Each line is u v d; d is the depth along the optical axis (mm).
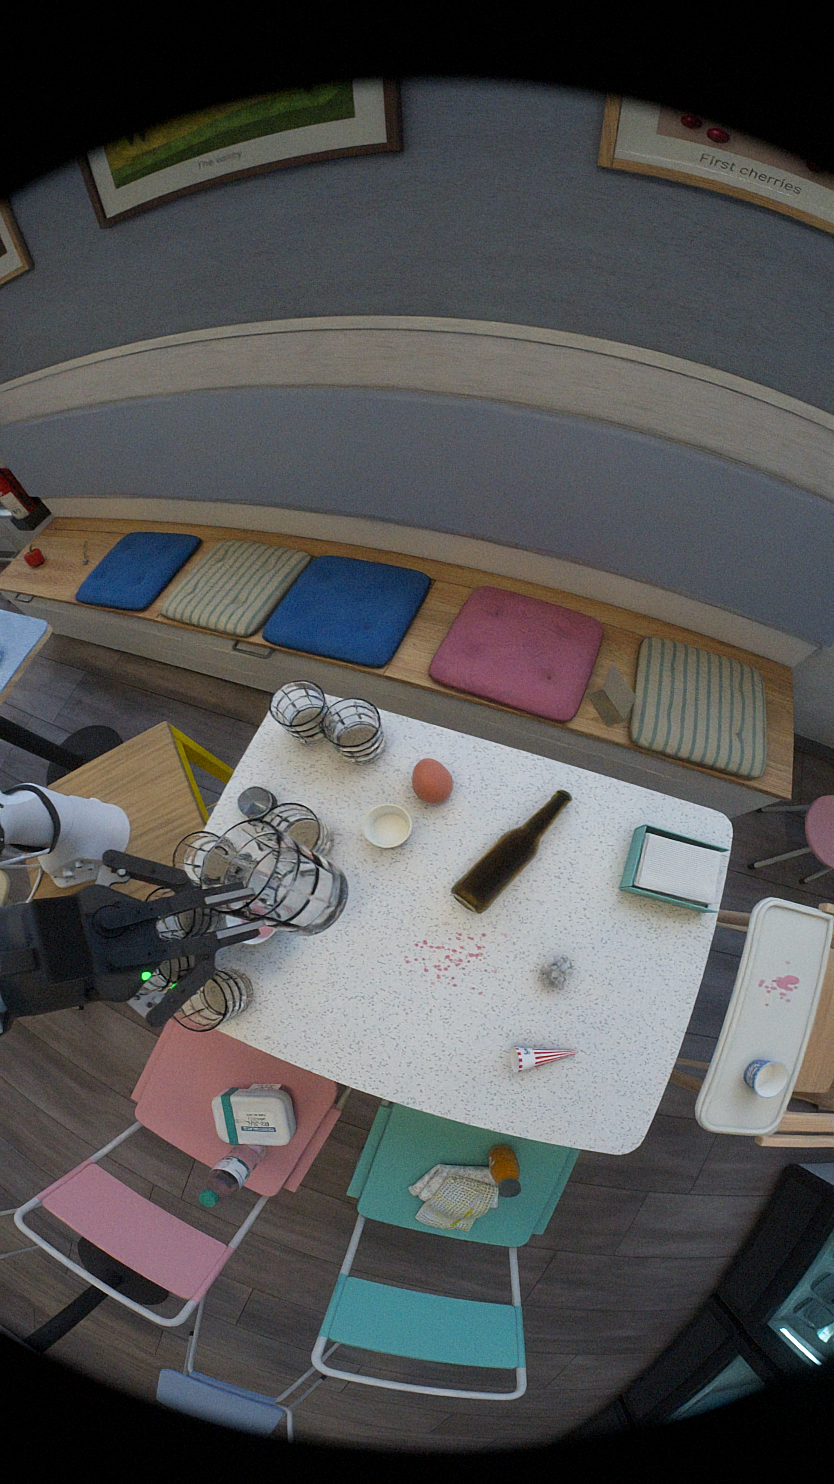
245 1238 862
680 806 653
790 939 541
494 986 561
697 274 374
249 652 1132
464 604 1147
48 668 1678
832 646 997
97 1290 564
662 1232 854
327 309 604
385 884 616
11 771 1483
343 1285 430
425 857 630
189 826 764
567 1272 813
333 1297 398
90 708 1586
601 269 424
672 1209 889
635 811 652
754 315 400
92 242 383
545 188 300
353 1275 820
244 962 572
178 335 670
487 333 596
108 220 326
